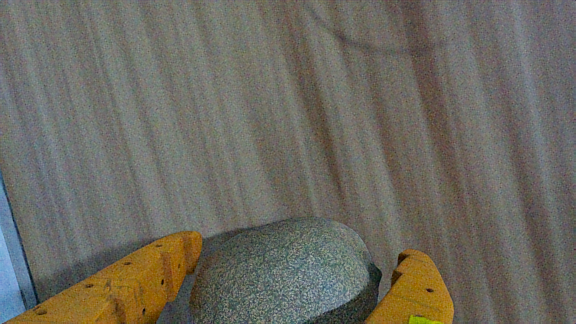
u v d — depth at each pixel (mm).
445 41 111
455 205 116
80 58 135
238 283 88
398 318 72
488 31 109
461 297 120
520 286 116
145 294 86
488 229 116
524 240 114
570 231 111
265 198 128
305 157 124
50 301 75
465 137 114
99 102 136
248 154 127
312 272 85
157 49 129
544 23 106
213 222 133
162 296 96
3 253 149
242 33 123
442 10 110
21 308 151
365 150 120
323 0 117
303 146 123
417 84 114
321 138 122
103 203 140
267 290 84
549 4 105
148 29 129
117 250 142
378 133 118
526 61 108
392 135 118
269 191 127
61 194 144
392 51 114
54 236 147
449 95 113
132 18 129
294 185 126
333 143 121
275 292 83
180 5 125
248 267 90
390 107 117
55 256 148
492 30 109
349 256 91
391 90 116
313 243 91
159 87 130
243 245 99
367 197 121
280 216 128
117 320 78
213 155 130
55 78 138
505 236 115
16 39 139
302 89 121
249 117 126
